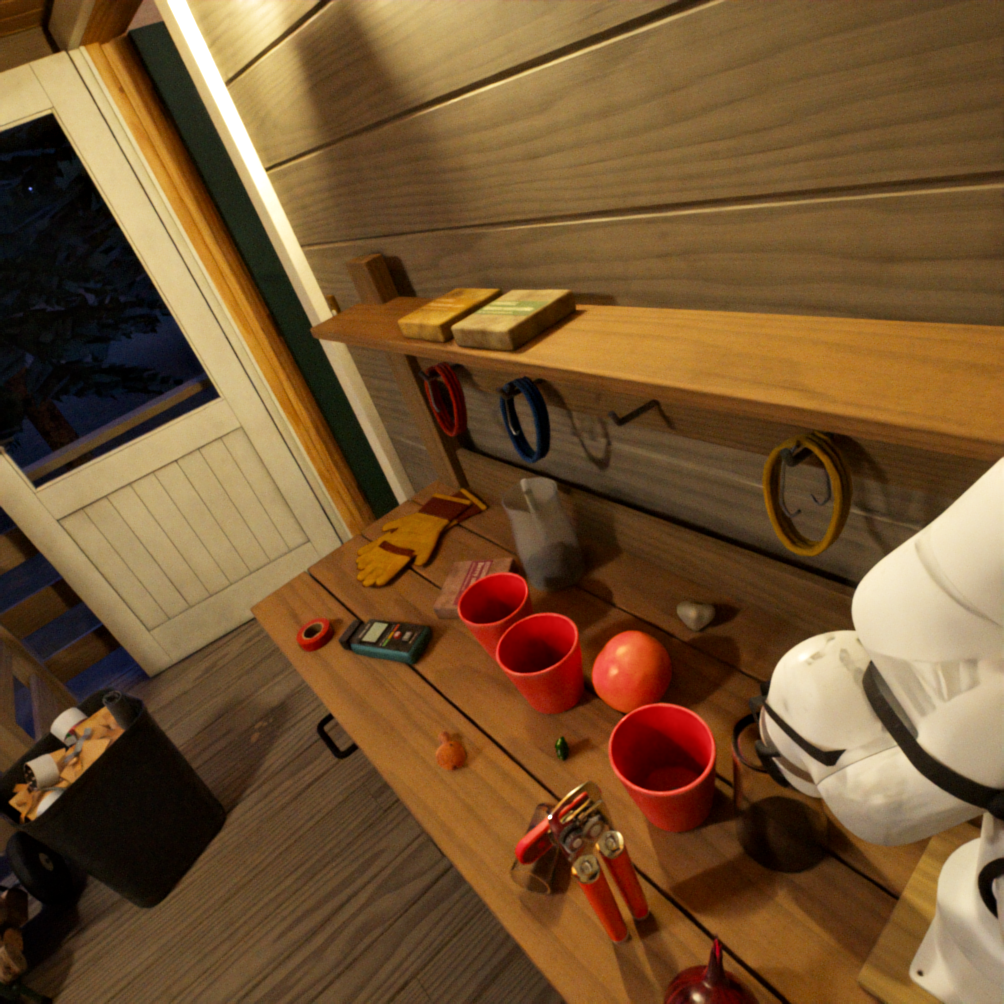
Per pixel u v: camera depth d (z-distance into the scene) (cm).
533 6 68.5
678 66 60.4
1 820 198.6
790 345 57.1
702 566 93.0
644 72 63.3
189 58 132.8
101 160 206.8
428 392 116.5
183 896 183.7
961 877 50.0
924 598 31.8
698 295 73.6
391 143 102.0
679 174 66.7
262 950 163.4
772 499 67.1
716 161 62.8
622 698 77.4
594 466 109.8
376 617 115.4
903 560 33.7
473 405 132.0
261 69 119.9
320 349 262.7
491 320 81.2
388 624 108.0
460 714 91.4
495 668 96.3
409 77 89.9
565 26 67.0
